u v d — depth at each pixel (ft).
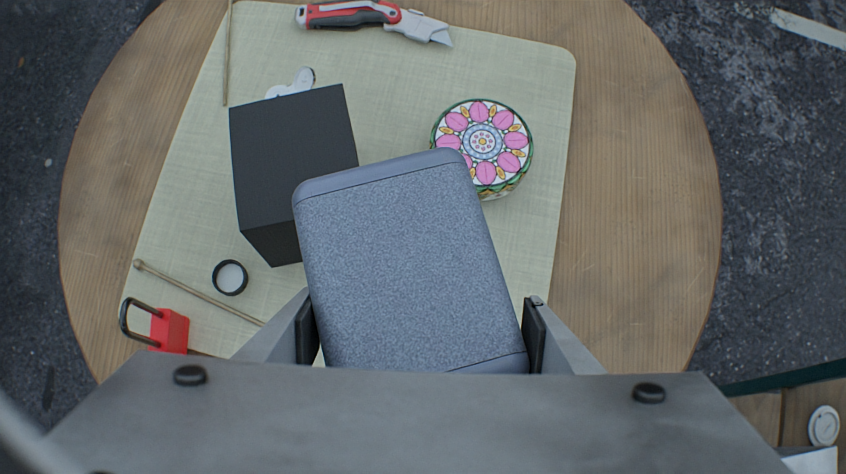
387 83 1.896
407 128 1.847
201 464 0.237
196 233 1.749
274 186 1.413
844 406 3.126
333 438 0.270
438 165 0.667
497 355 0.591
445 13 1.996
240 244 1.739
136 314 1.674
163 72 1.940
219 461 0.241
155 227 1.756
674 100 1.897
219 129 1.853
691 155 1.835
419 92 1.885
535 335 0.597
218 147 1.834
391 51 1.934
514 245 1.734
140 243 1.741
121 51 1.976
